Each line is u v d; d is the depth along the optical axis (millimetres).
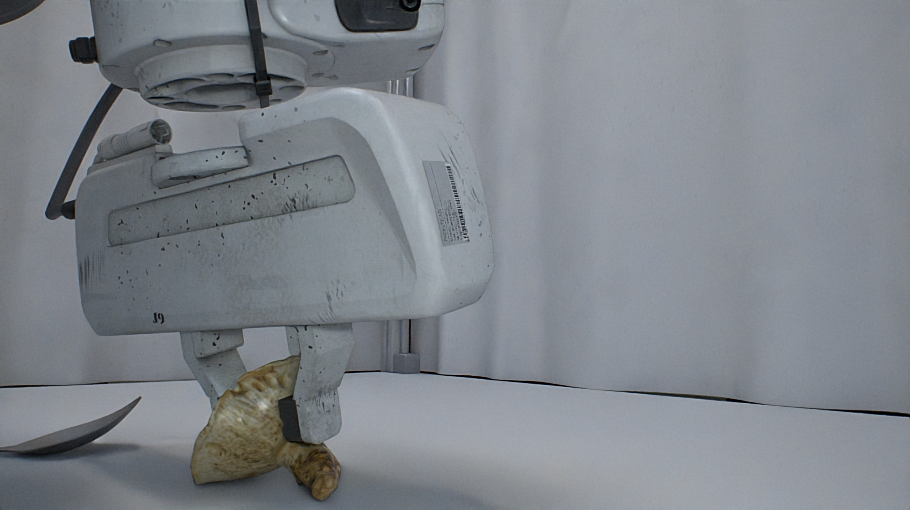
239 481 254
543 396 584
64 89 689
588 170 692
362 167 192
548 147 762
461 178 204
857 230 501
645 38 672
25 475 257
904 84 477
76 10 702
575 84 722
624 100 675
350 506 220
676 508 219
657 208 646
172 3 203
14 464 277
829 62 524
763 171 546
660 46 660
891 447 330
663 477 265
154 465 280
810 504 223
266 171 216
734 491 242
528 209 783
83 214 276
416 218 183
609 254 662
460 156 208
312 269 209
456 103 898
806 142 526
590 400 552
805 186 522
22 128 660
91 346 675
